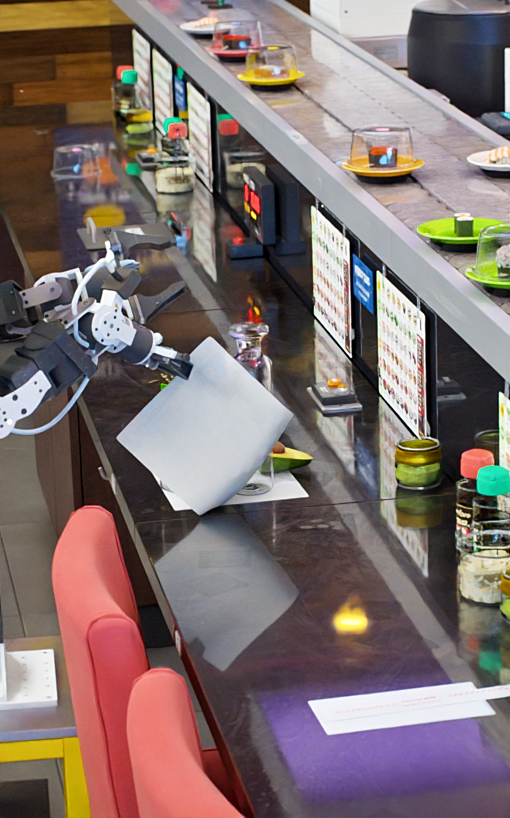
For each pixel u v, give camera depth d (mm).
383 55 6758
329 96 5287
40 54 9370
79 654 3065
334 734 2895
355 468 3859
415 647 3144
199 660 3127
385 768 2801
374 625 3222
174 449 3646
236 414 3647
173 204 5842
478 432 3639
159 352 3532
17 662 3769
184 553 3511
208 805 2484
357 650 3141
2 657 3647
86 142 6665
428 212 4143
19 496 6043
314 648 3153
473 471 3424
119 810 3077
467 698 2975
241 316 4799
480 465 3420
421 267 3824
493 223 3919
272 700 2997
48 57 9381
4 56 9348
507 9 5933
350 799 2727
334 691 3017
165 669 2822
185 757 2599
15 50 9349
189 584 3390
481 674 3053
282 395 4264
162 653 5039
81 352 3453
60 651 3833
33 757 3562
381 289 4166
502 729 2893
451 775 2777
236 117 5436
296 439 4016
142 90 7087
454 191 4283
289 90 5405
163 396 3628
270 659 3122
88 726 3121
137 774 2638
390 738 2879
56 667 3771
